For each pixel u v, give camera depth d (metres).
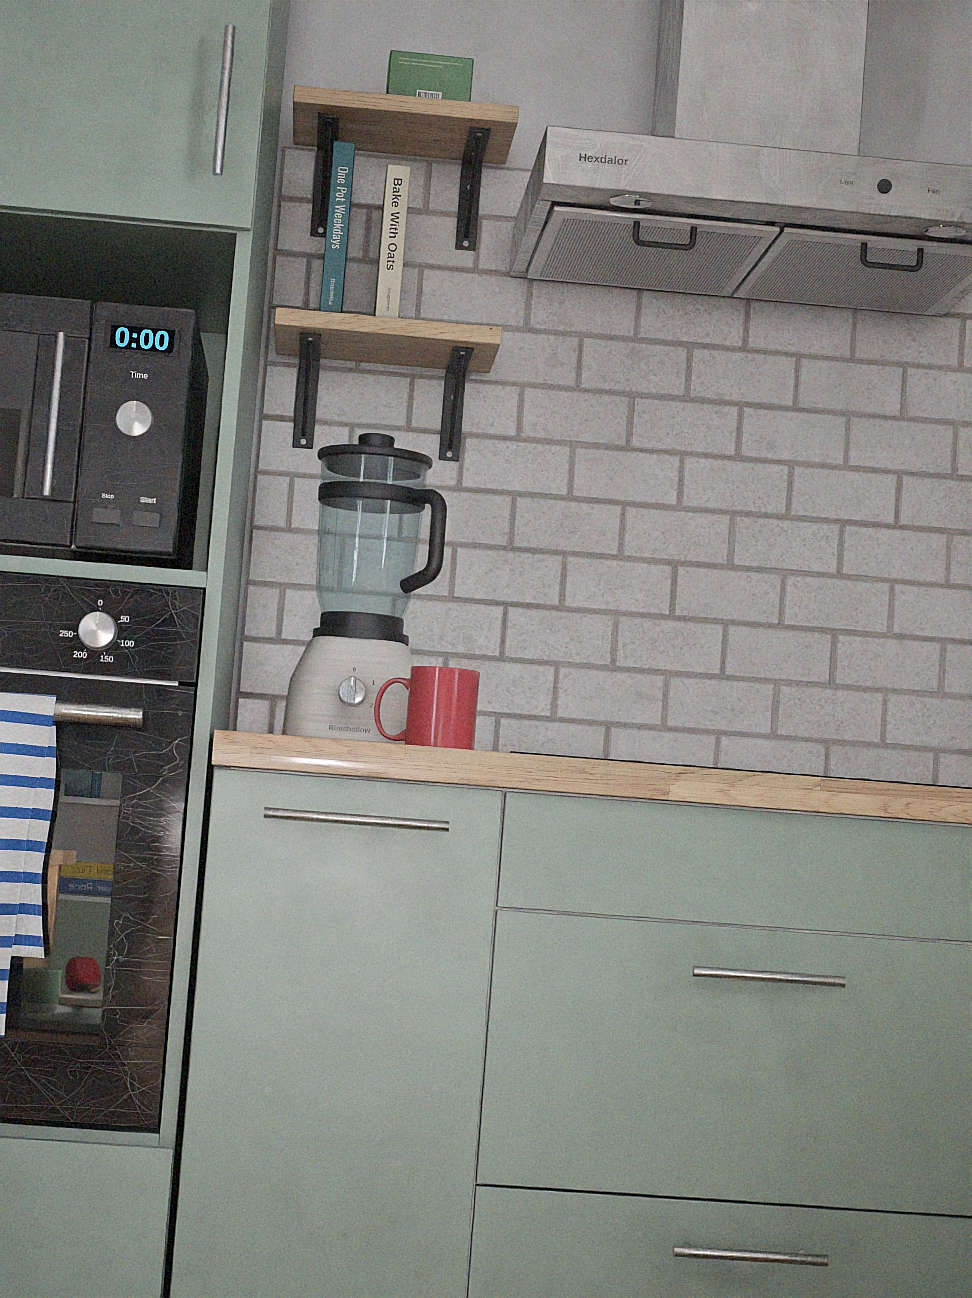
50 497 2.764
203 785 2.768
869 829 2.799
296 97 3.223
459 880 2.761
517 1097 2.747
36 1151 2.704
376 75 3.440
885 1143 2.773
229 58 2.769
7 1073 2.703
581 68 3.462
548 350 3.422
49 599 2.746
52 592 2.746
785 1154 2.764
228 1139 2.720
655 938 2.772
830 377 3.449
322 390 3.395
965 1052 2.788
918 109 3.494
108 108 2.799
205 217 2.797
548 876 2.768
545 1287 2.733
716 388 3.436
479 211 3.430
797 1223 2.759
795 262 3.193
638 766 2.768
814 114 3.220
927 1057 2.784
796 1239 2.758
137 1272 2.702
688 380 3.436
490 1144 2.741
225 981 2.733
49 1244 2.698
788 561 3.424
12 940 2.649
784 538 3.426
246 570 3.371
